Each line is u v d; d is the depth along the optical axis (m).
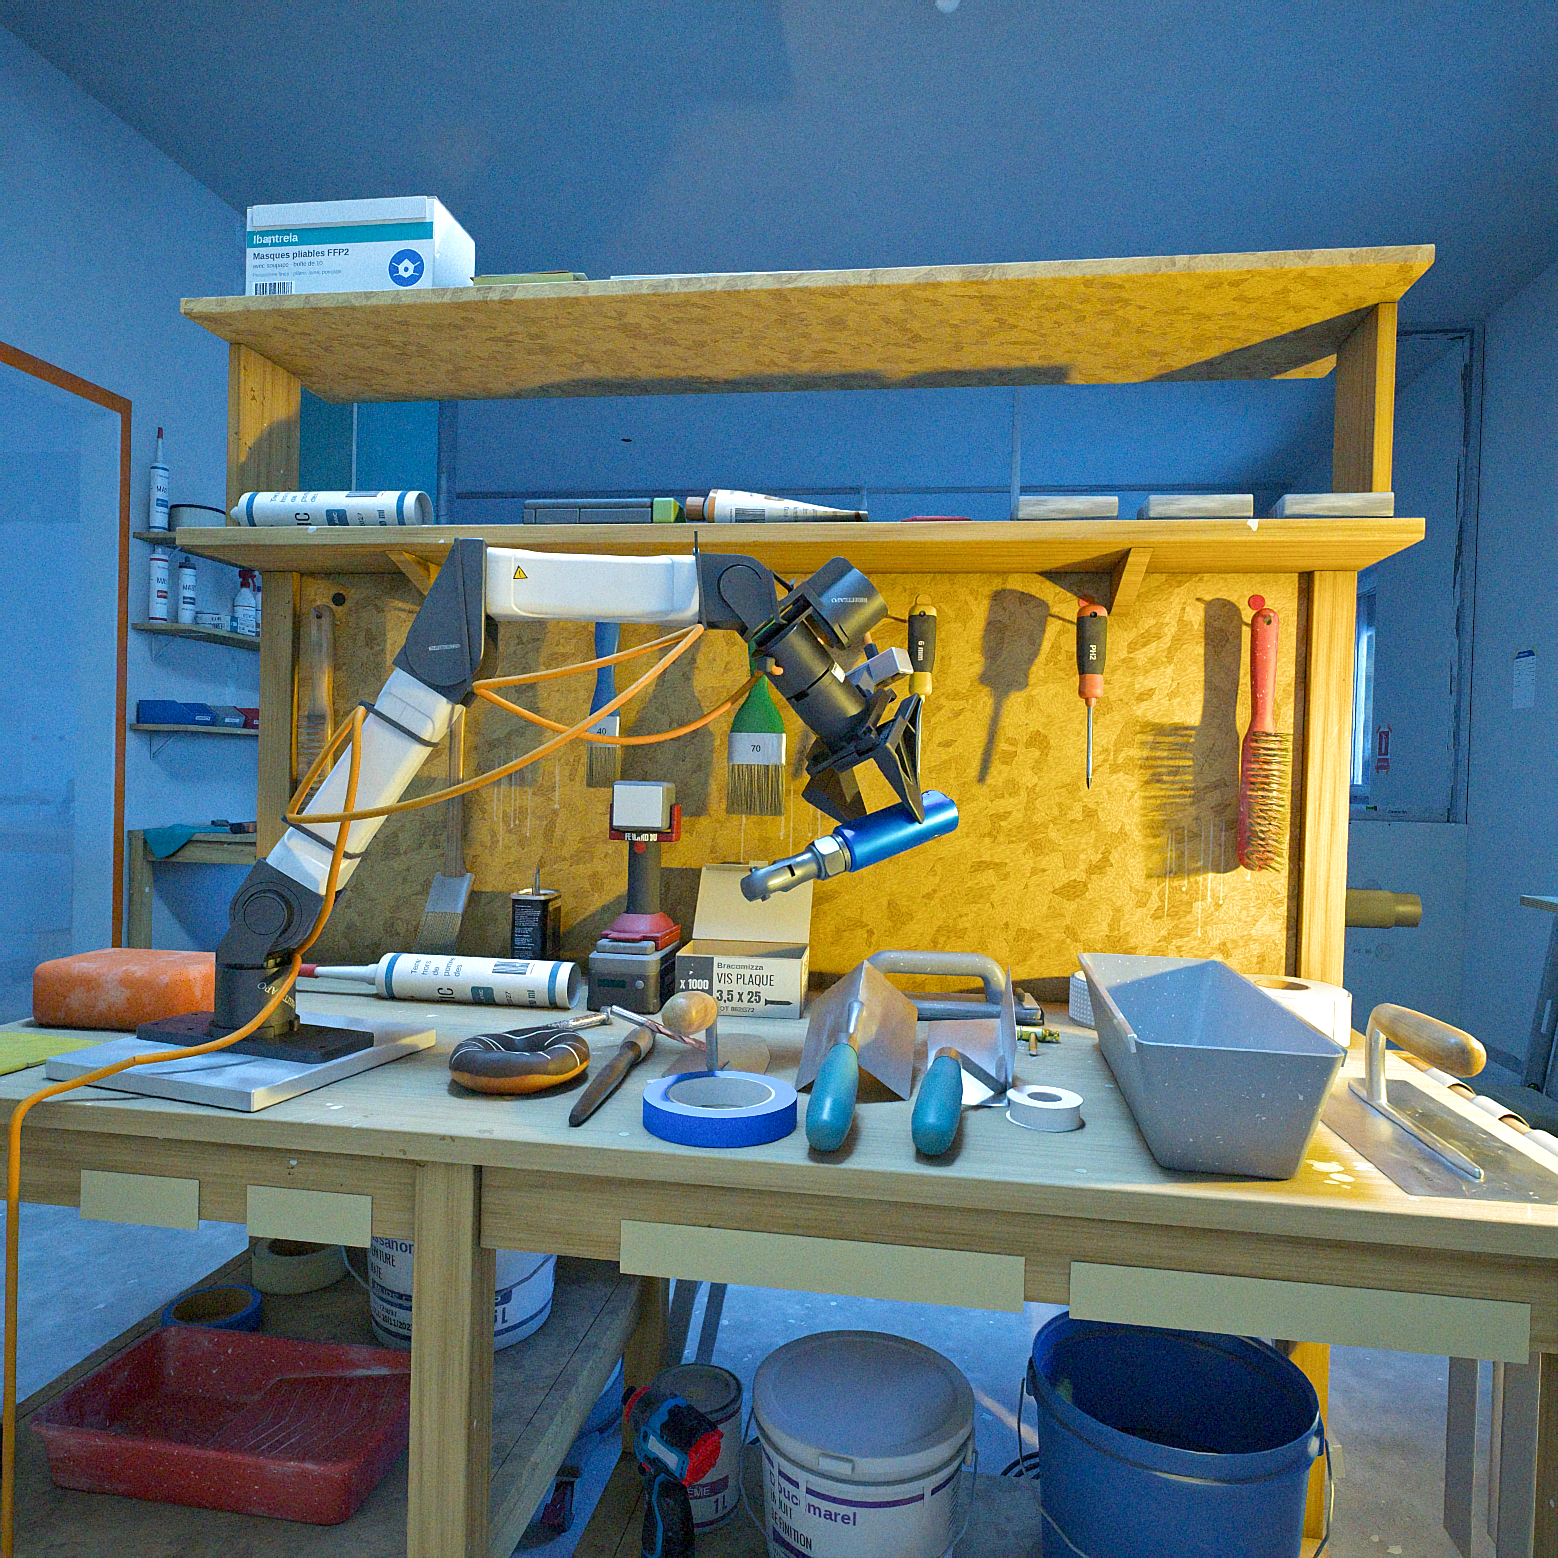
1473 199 3.425
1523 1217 0.652
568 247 3.906
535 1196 0.765
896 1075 0.862
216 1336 1.036
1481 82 2.856
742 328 1.211
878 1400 1.111
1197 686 1.214
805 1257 0.735
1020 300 1.121
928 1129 0.712
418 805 0.814
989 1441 1.666
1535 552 3.885
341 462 4.005
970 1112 0.826
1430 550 4.740
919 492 7.101
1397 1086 0.926
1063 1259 0.710
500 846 1.341
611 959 1.122
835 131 3.153
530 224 3.746
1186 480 6.718
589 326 1.217
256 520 1.221
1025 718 1.243
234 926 0.870
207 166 3.433
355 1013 1.092
